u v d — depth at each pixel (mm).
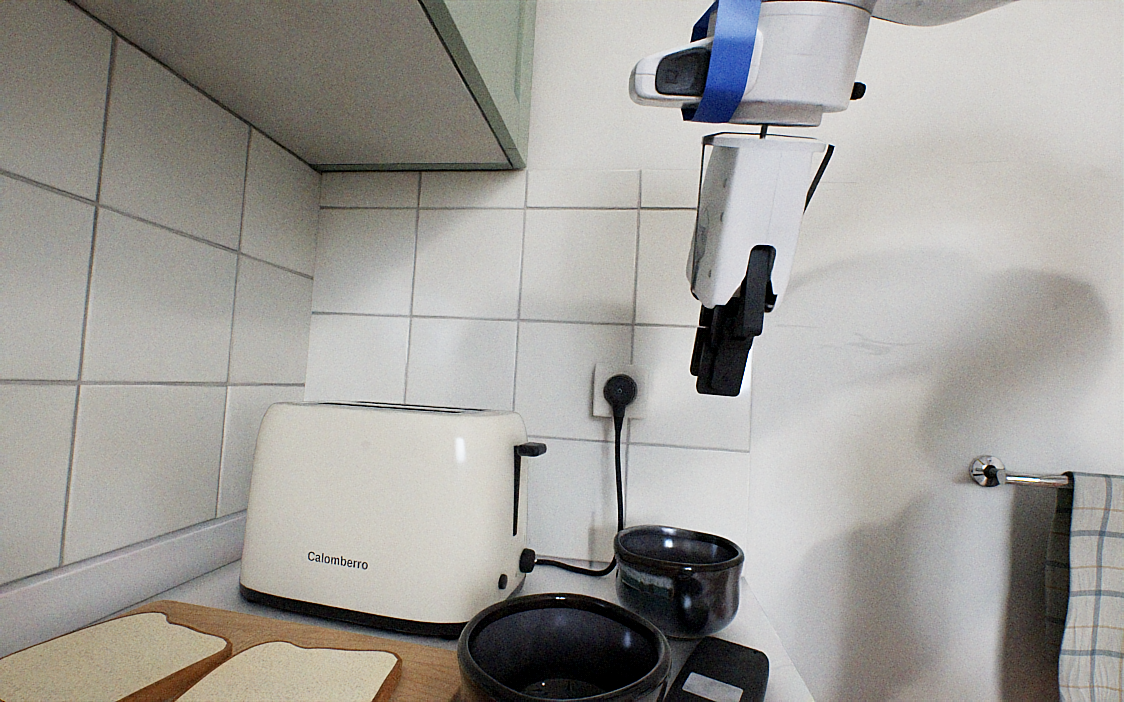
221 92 521
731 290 305
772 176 281
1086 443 569
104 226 430
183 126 498
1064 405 574
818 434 609
